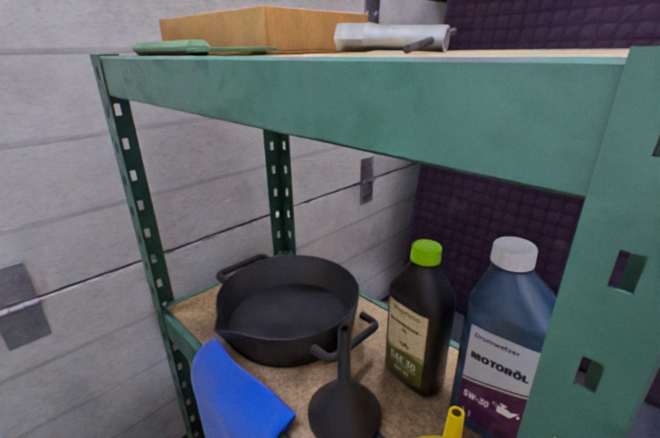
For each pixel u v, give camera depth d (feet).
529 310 1.167
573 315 0.497
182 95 1.125
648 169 0.396
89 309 2.301
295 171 3.159
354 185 3.772
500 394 1.318
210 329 2.022
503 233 3.320
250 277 2.253
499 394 1.320
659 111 0.377
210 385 1.726
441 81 0.534
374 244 4.330
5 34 1.692
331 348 1.808
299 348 1.700
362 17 1.536
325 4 2.880
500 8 3.024
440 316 1.437
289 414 1.474
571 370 0.521
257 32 1.239
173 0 2.134
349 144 0.698
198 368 1.800
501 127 0.495
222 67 0.924
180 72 1.089
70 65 1.890
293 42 1.315
